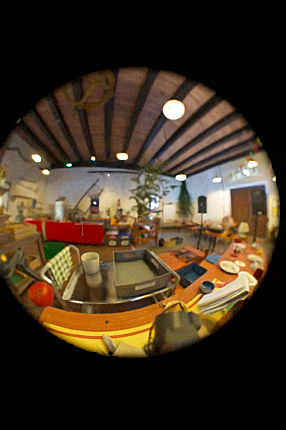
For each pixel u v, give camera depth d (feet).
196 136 6.132
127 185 16.569
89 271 1.328
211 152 7.757
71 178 13.256
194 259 3.492
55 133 4.971
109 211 14.331
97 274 1.378
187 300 0.652
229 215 7.985
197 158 10.623
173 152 10.908
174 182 20.158
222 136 3.999
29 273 0.192
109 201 15.624
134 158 14.115
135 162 14.610
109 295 0.894
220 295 0.313
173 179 20.076
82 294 0.780
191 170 15.385
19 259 0.169
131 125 6.167
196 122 3.909
